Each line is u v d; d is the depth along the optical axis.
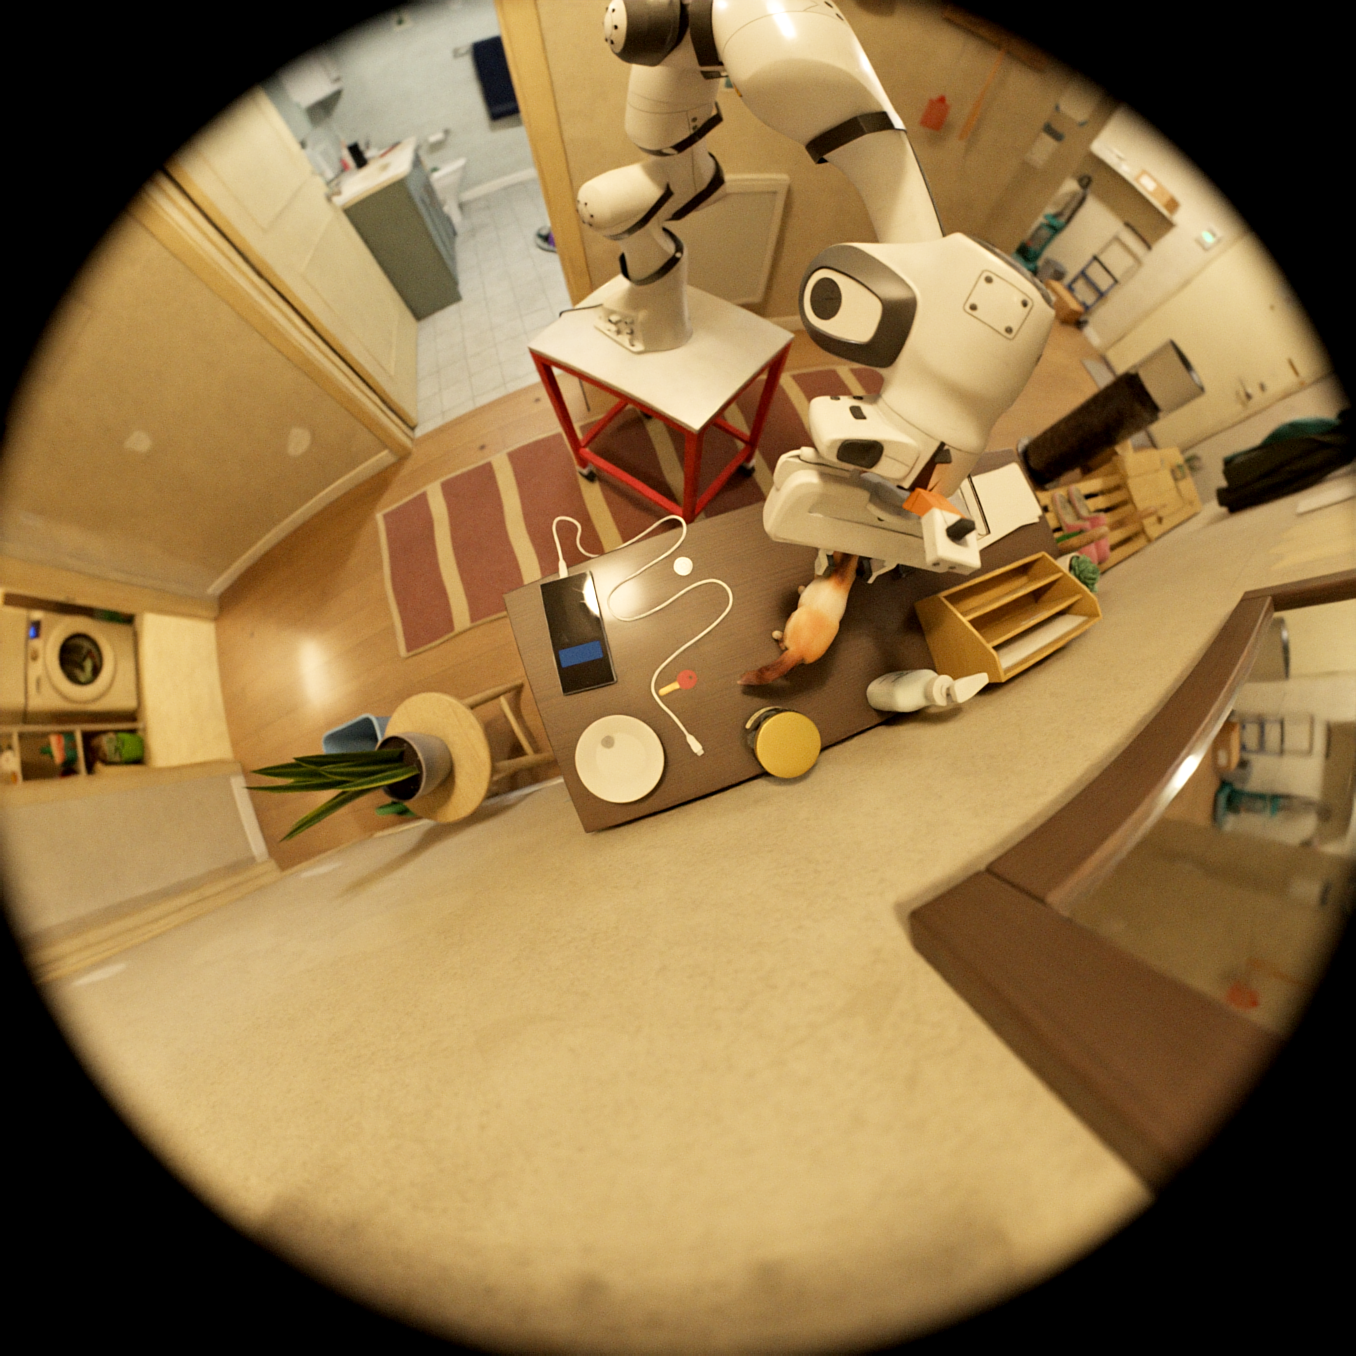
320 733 1.282
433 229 1.001
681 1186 0.059
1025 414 1.400
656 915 0.262
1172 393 0.523
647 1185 0.061
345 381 0.875
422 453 1.354
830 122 0.107
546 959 0.233
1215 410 0.782
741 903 0.243
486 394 1.371
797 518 0.314
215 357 0.450
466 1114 0.094
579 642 0.500
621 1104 0.101
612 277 0.942
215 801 1.045
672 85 0.143
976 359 0.149
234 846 1.061
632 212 0.347
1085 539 0.466
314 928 0.347
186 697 1.277
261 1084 0.073
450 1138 0.078
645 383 0.674
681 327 0.639
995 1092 0.054
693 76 0.129
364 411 1.017
